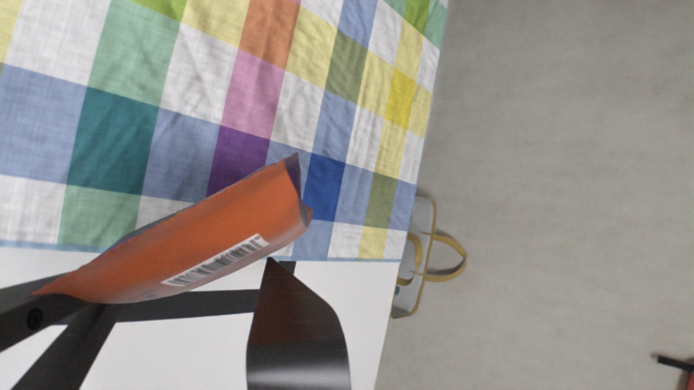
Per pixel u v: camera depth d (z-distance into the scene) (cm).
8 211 22.0
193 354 34.1
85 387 26.9
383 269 55.0
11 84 21.1
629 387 102.2
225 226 10.6
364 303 52.8
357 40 44.6
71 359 10.3
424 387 146.6
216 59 32.0
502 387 127.4
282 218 11.6
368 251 51.6
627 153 111.3
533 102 132.7
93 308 11.9
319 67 40.9
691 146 99.3
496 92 142.3
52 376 9.8
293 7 37.2
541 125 130.1
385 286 56.0
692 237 97.0
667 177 103.1
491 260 136.4
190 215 9.3
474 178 144.4
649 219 105.3
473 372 134.9
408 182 56.6
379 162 50.8
